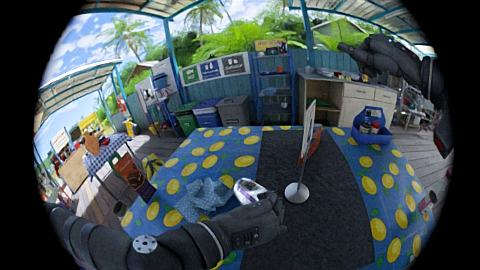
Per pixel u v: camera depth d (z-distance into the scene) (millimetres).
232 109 1711
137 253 54
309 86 1719
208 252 92
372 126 395
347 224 207
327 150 448
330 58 1398
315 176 365
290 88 1815
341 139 488
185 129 2156
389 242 98
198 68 1940
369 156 361
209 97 2321
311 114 201
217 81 2101
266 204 165
